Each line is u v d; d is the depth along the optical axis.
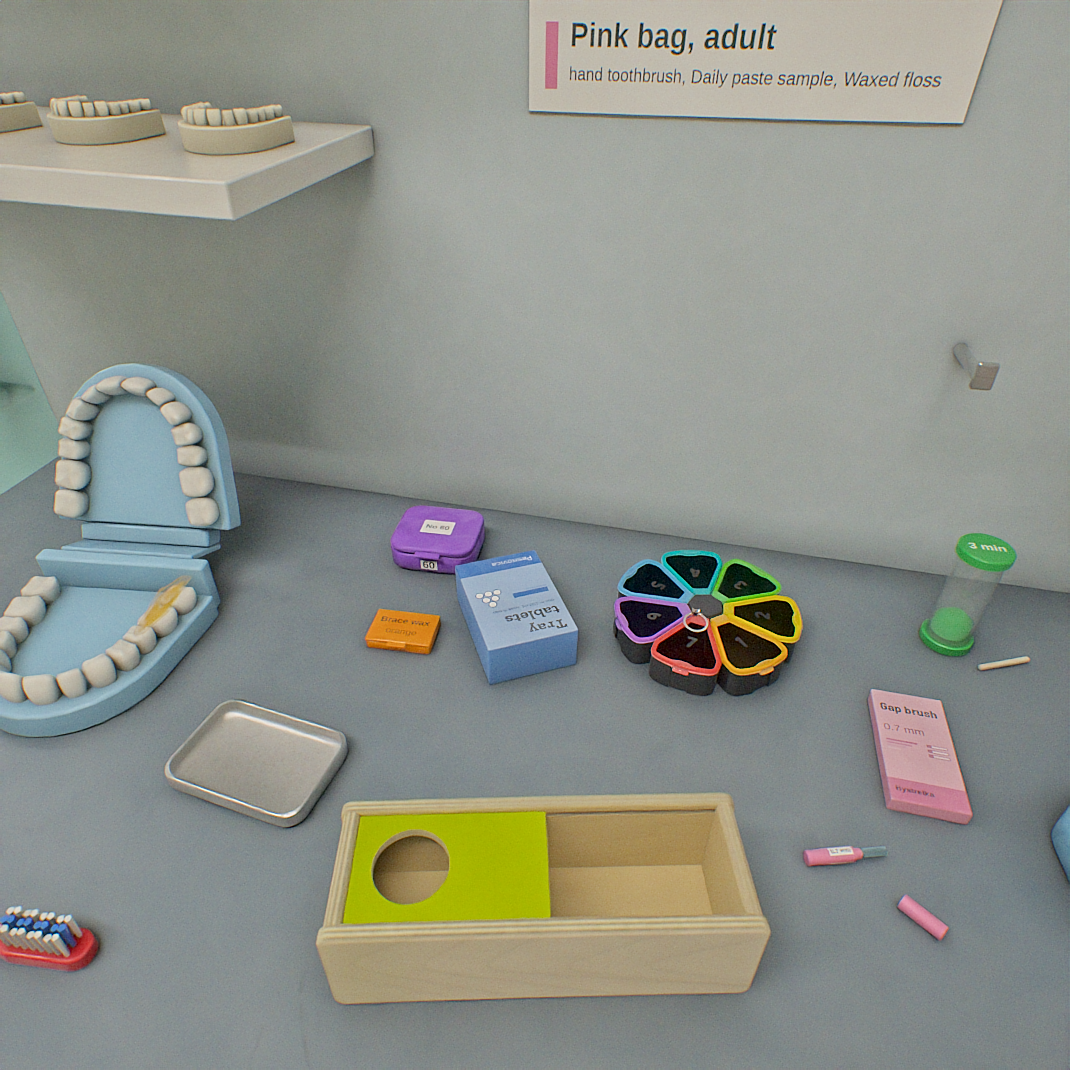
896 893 0.470
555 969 0.400
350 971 0.395
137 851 0.492
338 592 0.696
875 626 0.661
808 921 0.456
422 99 0.588
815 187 0.557
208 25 0.596
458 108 0.585
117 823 0.508
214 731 0.563
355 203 0.648
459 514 0.745
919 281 0.576
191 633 0.633
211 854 0.490
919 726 0.558
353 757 0.549
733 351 0.641
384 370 0.737
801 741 0.562
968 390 0.614
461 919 0.387
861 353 0.617
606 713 0.582
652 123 0.559
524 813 0.436
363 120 0.607
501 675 0.602
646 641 0.607
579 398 0.702
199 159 0.493
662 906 0.455
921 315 0.590
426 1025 0.411
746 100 0.534
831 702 0.592
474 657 0.630
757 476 0.704
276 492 0.831
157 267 0.733
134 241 0.723
